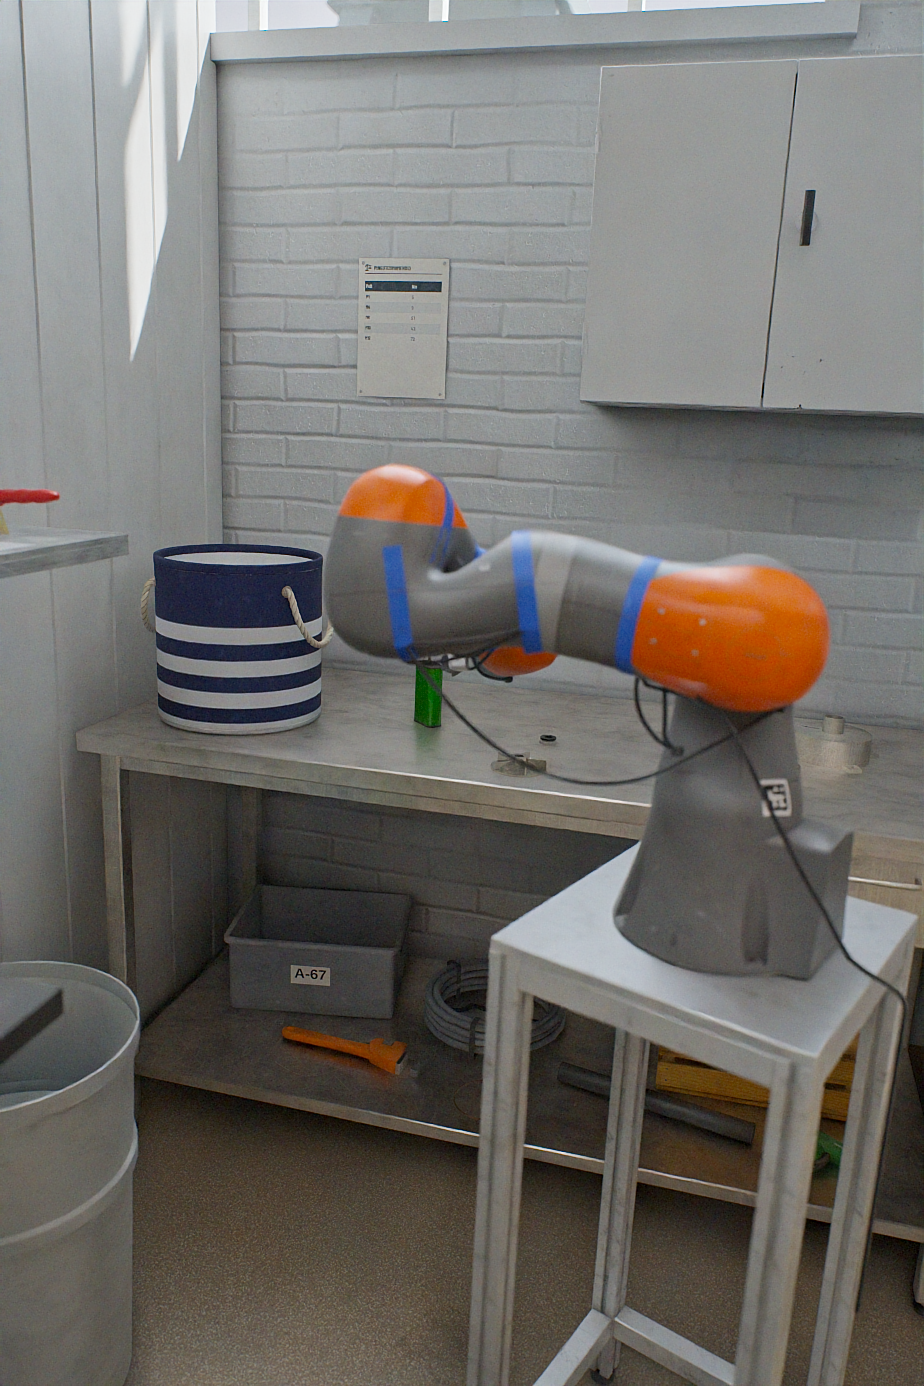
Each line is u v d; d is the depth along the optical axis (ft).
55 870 6.950
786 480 7.474
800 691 3.625
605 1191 5.446
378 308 7.928
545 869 8.629
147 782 7.944
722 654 3.556
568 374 7.695
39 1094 5.889
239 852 9.350
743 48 6.938
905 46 6.704
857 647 7.607
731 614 3.545
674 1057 7.211
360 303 7.955
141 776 7.853
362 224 7.832
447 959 9.054
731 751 3.948
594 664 8.135
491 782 6.103
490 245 7.631
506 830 8.640
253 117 7.860
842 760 6.619
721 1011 3.609
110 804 6.895
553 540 3.899
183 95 7.446
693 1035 3.626
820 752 6.647
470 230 7.643
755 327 6.562
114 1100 5.030
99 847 7.417
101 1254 5.139
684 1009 3.621
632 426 7.662
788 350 6.543
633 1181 5.439
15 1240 4.740
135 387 7.254
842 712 7.737
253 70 7.782
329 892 8.754
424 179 7.645
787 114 6.254
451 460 8.061
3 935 6.511
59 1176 4.807
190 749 6.529
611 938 4.090
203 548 7.417
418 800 6.352
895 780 6.454
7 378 6.023
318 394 8.214
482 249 7.651
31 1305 4.892
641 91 6.427
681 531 7.740
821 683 7.729
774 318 6.522
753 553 7.645
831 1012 3.633
